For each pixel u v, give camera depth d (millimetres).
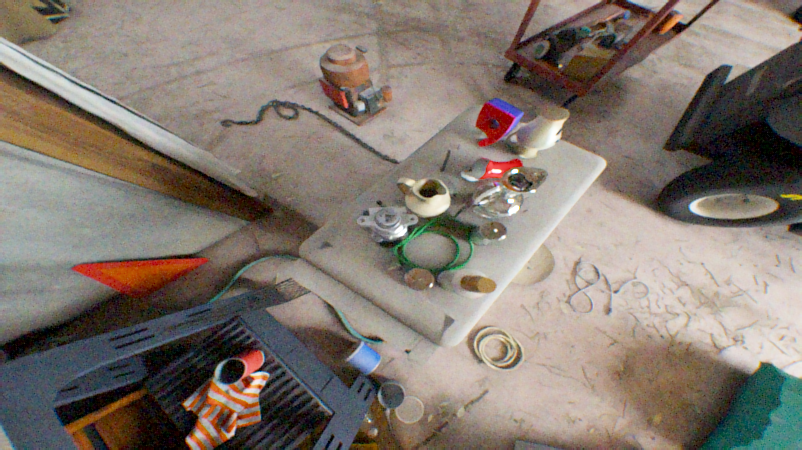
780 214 873
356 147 1302
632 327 992
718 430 846
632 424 872
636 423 874
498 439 851
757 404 824
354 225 488
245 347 738
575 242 1123
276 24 1674
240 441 655
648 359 950
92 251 743
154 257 936
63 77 499
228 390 670
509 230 489
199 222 919
